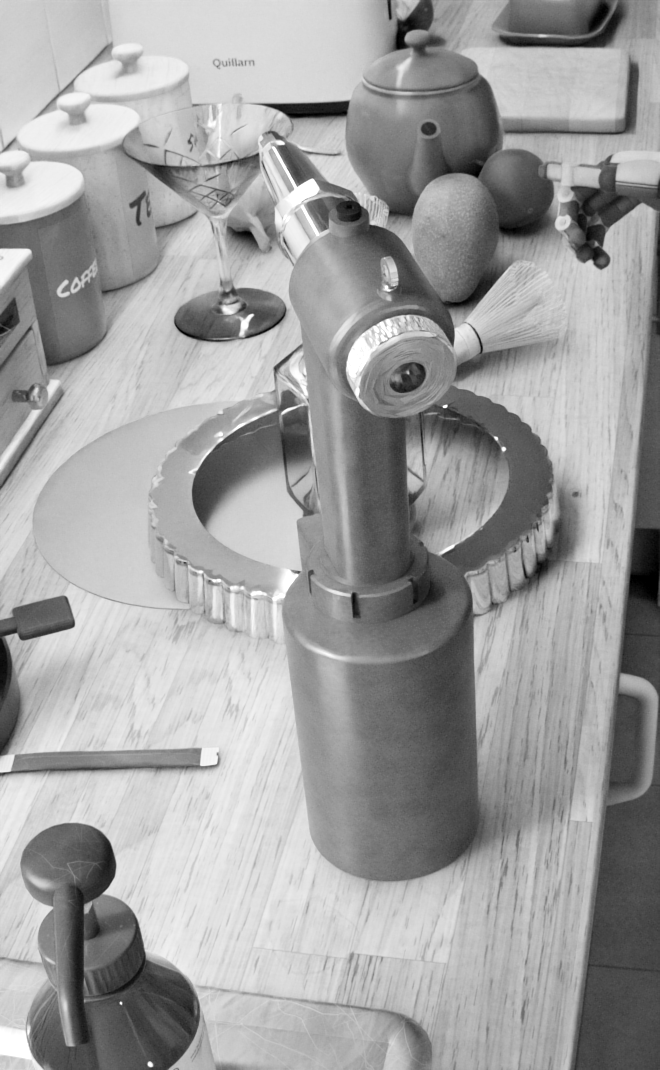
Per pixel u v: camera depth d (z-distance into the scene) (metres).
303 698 0.640
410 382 0.521
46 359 1.088
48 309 1.067
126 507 0.938
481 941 0.649
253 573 0.827
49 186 1.049
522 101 1.399
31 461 0.992
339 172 1.334
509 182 1.170
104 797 0.739
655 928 1.766
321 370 0.562
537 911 0.659
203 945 0.660
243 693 0.793
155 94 1.206
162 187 1.252
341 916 0.667
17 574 0.893
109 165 1.127
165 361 1.083
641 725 1.379
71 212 1.047
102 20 1.667
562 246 1.180
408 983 0.634
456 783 0.662
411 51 1.216
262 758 0.752
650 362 1.996
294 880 0.687
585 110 1.370
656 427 2.051
